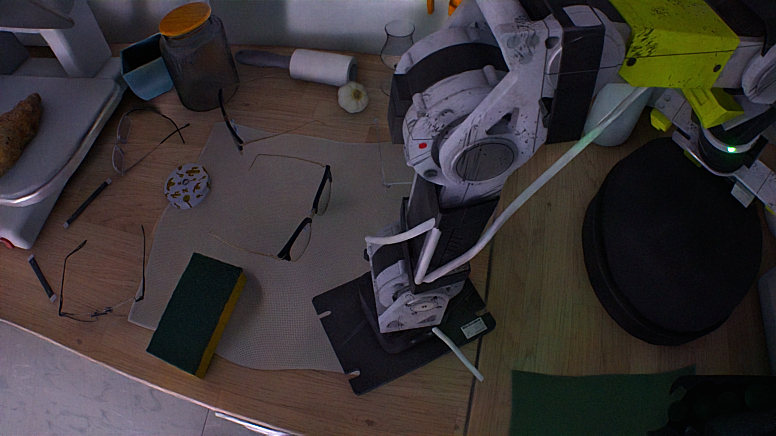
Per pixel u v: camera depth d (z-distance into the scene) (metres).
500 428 0.472
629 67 0.202
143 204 0.624
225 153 0.669
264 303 0.548
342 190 0.633
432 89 0.227
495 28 0.177
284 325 0.534
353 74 0.719
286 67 0.734
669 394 0.476
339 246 0.589
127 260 0.576
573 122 0.222
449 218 0.288
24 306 0.531
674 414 0.432
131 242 0.590
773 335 0.483
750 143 0.291
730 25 0.201
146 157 0.671
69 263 0.570
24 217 0.547
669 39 0.187
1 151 0.482
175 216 0.611
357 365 0.499
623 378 0.492
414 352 0.507
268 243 0.590
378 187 0.635
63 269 0.565
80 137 0.534
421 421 0.478
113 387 1.325
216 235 0.596
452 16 0.246
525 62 0.187
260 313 0.541
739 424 0.323
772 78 0.204
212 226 0.603
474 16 0.243
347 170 0.651
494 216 0.640
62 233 0.597
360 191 0.632
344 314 0.530
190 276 0.529
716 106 0.248
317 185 0.638
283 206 0.620
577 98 0.206
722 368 0.490
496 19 0.183
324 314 0.542
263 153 0.668
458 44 0.233
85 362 1.363
